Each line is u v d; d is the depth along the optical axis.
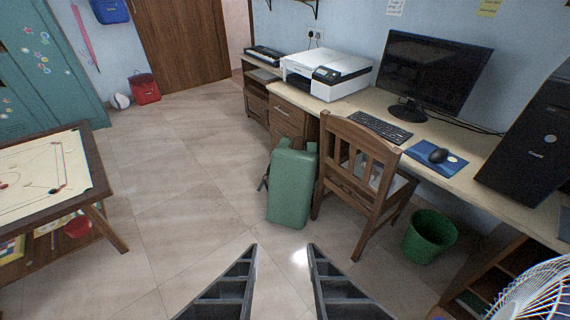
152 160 2.133
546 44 0.929
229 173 1.991
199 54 3.196
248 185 1.880
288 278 1.319
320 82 1.349
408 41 1.100
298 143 1.573
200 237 1.523
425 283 1.292
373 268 1.358
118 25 2.606
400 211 1.458
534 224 0.724
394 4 1.305
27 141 1.415
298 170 1.370
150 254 1.436
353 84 1.420
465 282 1.000
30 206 1.033
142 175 1.981
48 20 1.890
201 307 0.113
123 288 1.286
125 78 2.899
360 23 1.508
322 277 0.128
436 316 0.749
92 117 2.413
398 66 1.183
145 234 1.544
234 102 3.024
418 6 1.220
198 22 2.988
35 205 1.037
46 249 1.256
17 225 0.934
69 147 1.370
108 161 2.127
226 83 3.515
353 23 1.547
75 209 1.027
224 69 3.558
